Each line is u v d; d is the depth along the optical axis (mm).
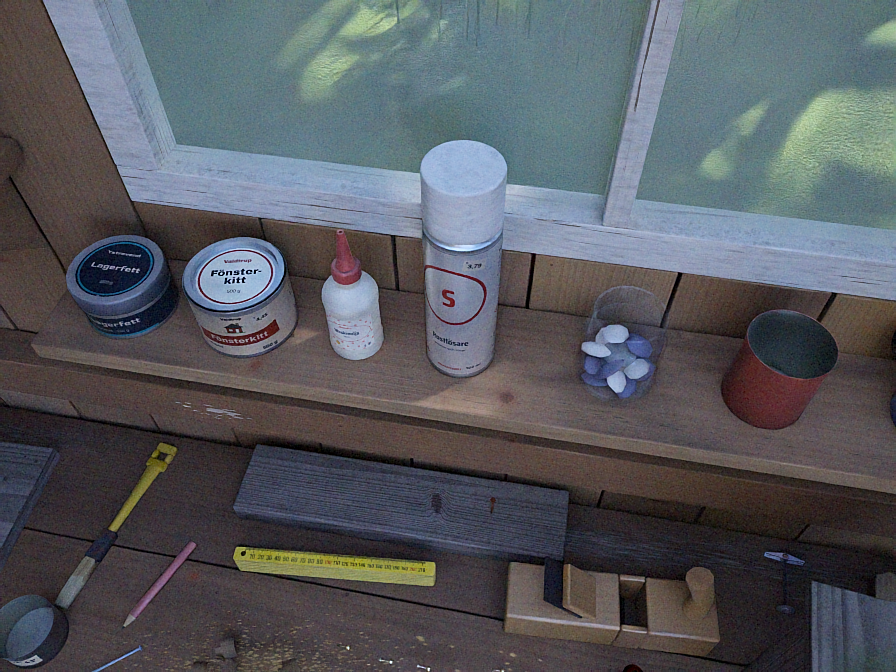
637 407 600
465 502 896
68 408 1006
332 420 803
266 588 867
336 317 589
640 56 466
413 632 835
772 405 563
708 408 599
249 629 838
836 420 591
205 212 653
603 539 903
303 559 853
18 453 955
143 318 636
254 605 855
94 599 860
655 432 585
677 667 811
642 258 598
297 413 806
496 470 821
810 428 587
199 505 933
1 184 613
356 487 909
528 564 824
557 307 662
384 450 834
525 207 594
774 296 603
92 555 880
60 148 625
